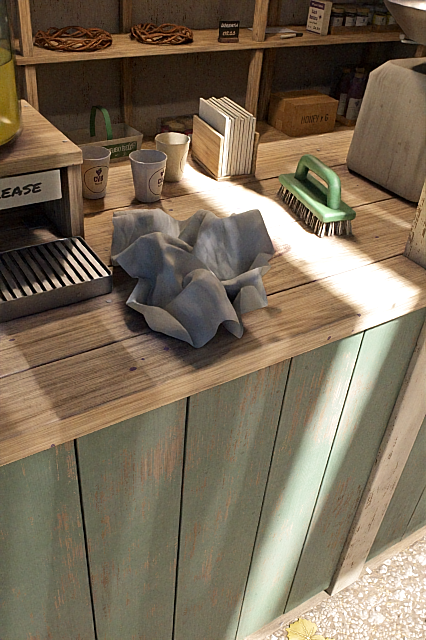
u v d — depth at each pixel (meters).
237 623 1.208
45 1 2.172
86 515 0.734
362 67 2.982
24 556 0.713
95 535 0.768
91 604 0.862
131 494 0.761
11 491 0.639
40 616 0.804
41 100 2.365
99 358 0.681
